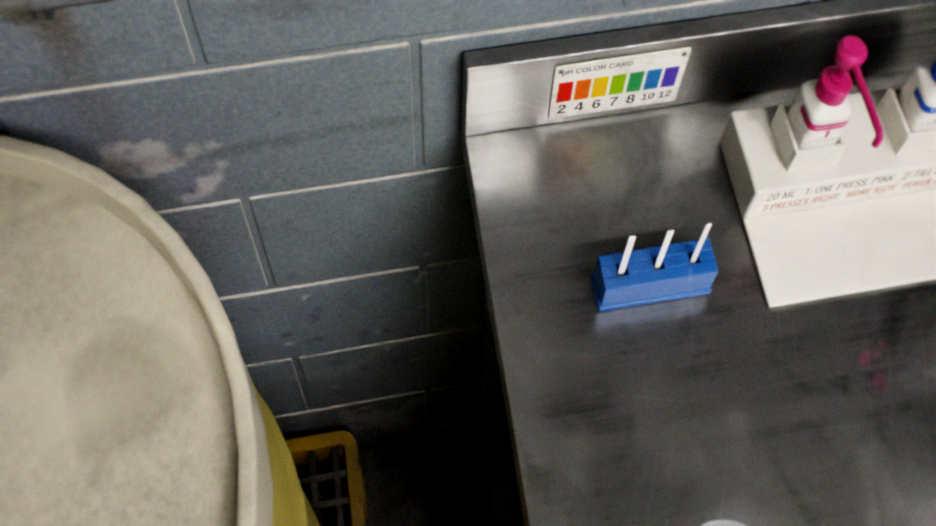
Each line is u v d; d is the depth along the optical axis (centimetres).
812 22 94.3
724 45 94.7
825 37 96.6
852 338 91.2
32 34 80.8
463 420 176.9
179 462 74.4
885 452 86.7
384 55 90.9
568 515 83.7
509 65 91.3
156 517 72.5
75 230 82.5
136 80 88.0
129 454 74.4
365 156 103.6
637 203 96.8
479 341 149.2
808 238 94.9
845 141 94.4
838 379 89.5
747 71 99.0
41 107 88.2
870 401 88.7
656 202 96.9
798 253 94.2
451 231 120.1
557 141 99.6
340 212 111.9
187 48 85.5
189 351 78.2
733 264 94.2
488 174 97.8
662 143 99.8
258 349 137.4
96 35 82.2
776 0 94.6
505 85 93.7
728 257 94.5
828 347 90.8
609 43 92.3
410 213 114.8
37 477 73.5
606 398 88.2
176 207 105.8
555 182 97.6
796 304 92.5
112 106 89.9
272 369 143.9
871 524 84.0
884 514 84.4
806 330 91.5
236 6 82.3
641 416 87.6
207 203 106.2
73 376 76.9
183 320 79.3
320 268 121.7
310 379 149.4
